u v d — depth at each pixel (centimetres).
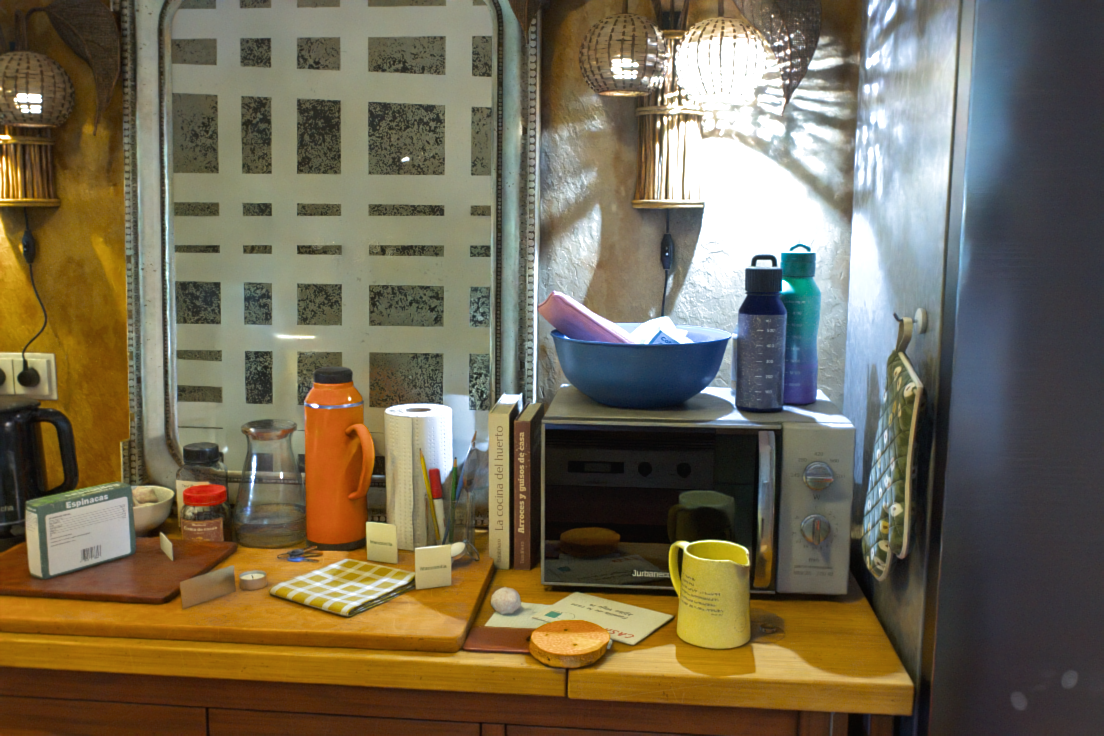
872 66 160.1
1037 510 115.8
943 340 118.6
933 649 120.2
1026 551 116.6
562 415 151.1
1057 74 108.7
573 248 184.5
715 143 179.3
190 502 168.5
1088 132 109.3
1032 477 115.3
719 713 130.5
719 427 145.7
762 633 137.7
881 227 151.8
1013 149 110.3
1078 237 111.0
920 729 124.9
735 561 138.3
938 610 118.7
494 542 161.5
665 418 149.5
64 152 191.6
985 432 115.1
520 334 179.2
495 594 143.6
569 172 182.6
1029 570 116.9
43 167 189.9
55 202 191.7
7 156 187.6
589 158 181.9
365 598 140.8
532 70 175.3
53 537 147.2
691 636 133.6
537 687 127.8
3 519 169.3
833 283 180.8
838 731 128.4
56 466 201.3
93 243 193.7
